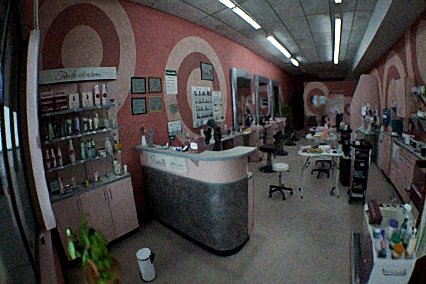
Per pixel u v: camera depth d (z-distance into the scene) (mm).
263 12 3333
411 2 1027
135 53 2668
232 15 3493
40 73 1417
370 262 781
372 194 2583
